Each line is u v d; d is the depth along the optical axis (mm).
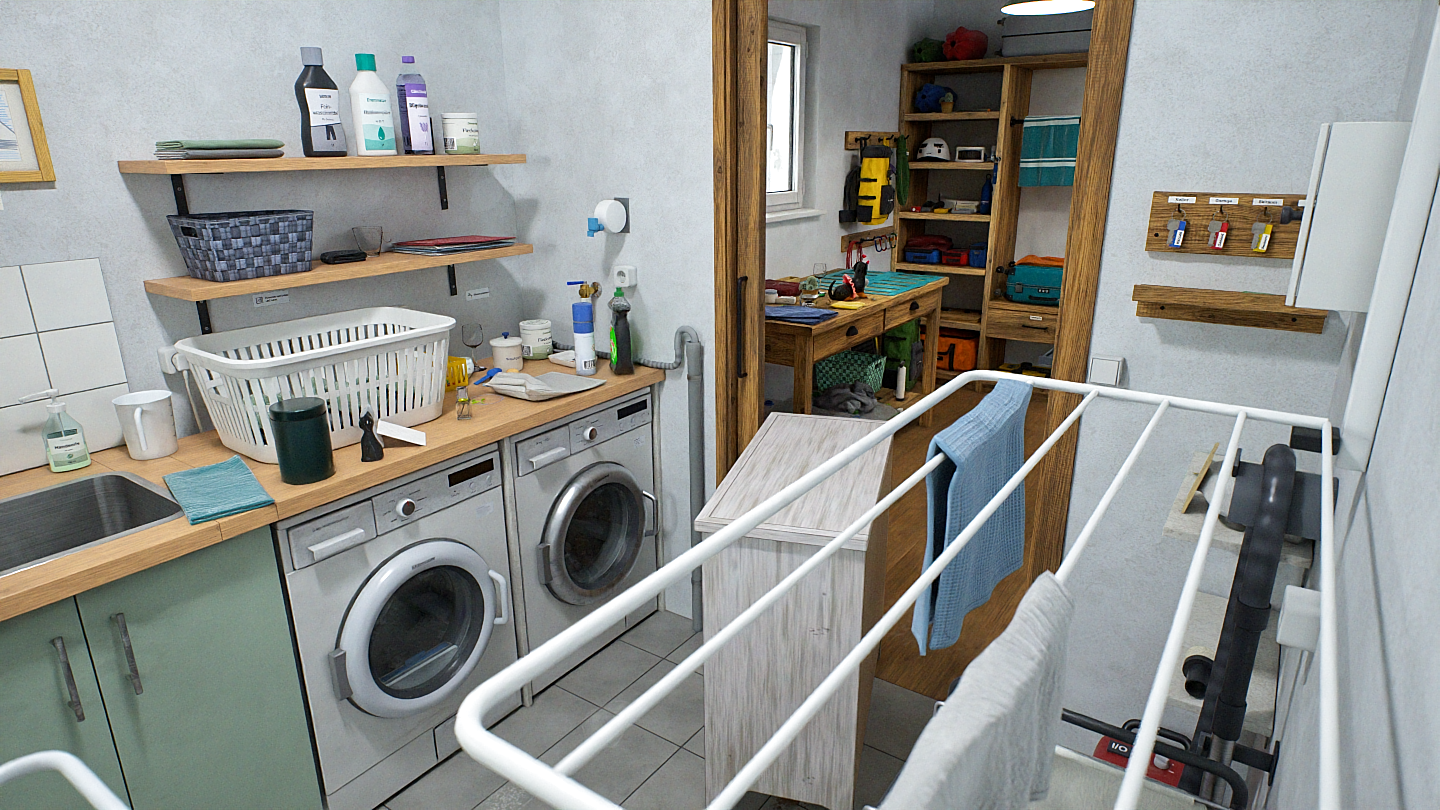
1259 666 1625
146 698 1594
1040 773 567
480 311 2872
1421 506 590
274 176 2229
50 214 1846
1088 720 1223
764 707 1950
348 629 1908
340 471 1861
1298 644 1076
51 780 1485
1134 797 399
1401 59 1505
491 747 431
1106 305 1894
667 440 2783
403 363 2065
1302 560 1358
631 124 2537
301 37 2226
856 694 1871
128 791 1599
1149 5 1703
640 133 2526
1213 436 1836
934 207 5664
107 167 1918
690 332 2554
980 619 2916
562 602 2540
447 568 2115
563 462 2440
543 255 2899
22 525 1742
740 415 2629
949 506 847
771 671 1915
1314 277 1161
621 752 2293
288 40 2200
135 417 1865
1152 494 1940
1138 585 2011
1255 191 1680
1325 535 659
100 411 1981
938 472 873
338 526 1866
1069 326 1939
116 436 2018
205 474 1831
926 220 5955
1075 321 1928
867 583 1883
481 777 2207
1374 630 676
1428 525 555
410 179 2565
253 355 2113
